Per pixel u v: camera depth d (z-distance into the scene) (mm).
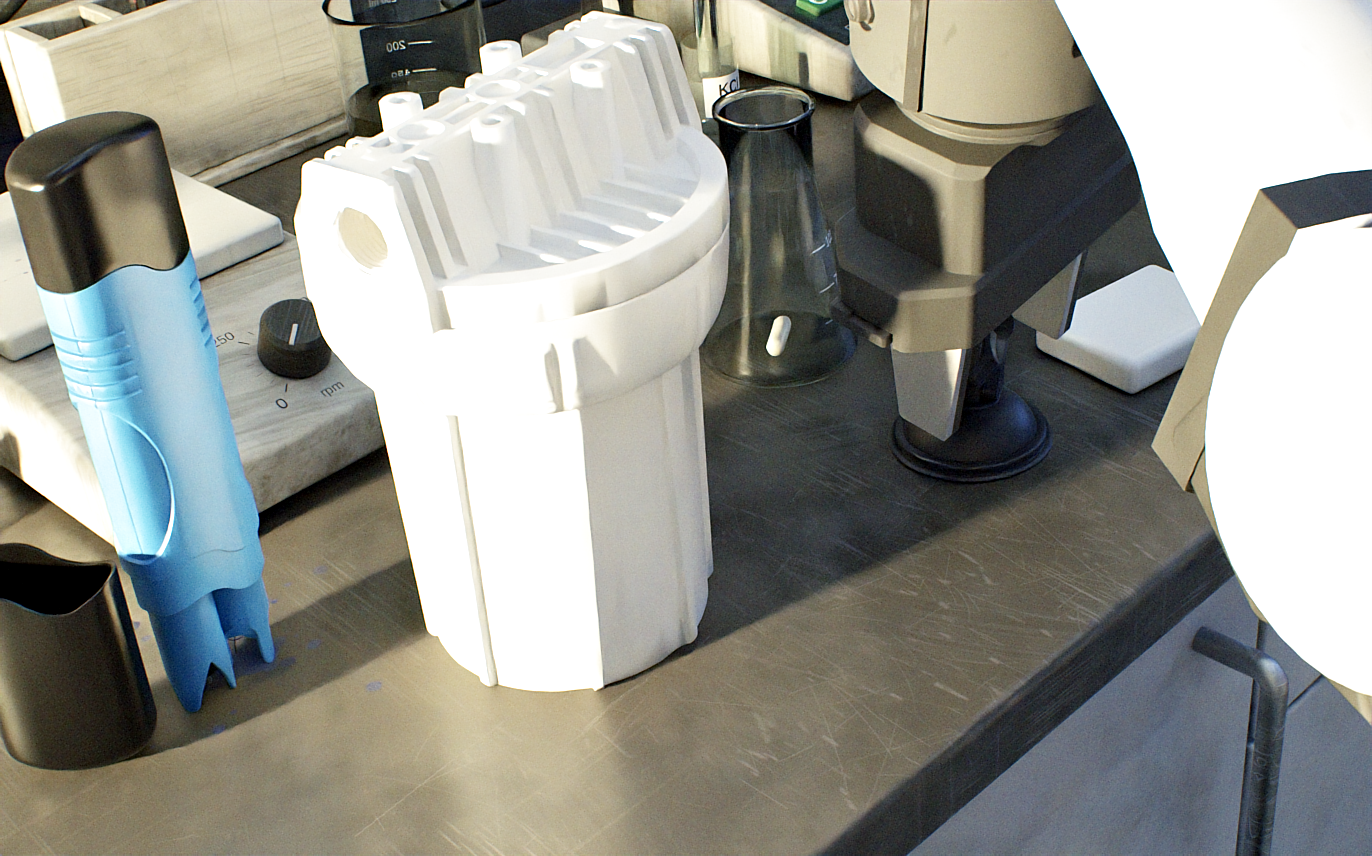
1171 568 623
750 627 612
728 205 546
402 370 518
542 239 524
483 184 514
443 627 604
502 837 540
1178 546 630
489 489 551
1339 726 903
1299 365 318
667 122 567
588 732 575
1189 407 361
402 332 510
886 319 579
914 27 517
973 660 589
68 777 577
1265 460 328
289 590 649
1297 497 321
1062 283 651
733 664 597
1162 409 701
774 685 587
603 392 524
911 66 527
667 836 535
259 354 694
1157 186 395
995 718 570
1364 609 310
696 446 593
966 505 660
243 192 934
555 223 534
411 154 498
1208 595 649
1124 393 713
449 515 560
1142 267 795
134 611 646
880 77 543
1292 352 319
